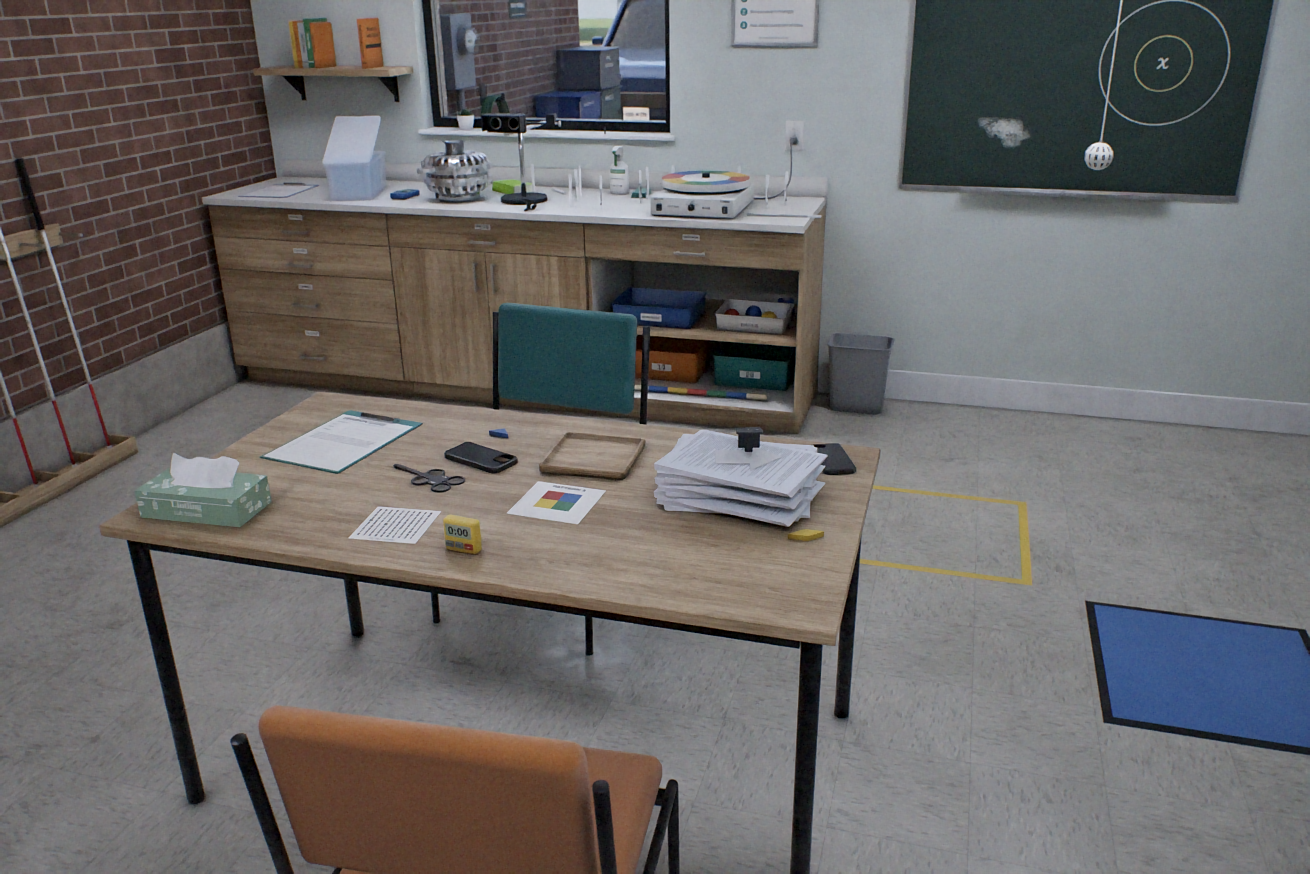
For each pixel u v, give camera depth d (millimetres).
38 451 4022
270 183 5035
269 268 4780
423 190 4807
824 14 4284
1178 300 4315
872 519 3718
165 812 2427
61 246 4062
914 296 4611
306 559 2025
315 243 4663
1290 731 2634
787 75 4413
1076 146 4196
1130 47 4015
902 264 4573
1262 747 2586
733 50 4436
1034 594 3248
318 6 4879
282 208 4643
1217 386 4398
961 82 4226
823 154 4492
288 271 4758
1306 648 2960
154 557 3529
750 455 2192
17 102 3815
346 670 2927
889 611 3170
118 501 3922
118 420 4395
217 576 3408
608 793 1315
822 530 2093
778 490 2044
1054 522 3680
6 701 2817
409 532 2103
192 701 2807
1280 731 2634
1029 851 2287
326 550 2042
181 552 2162
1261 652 2945
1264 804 2408
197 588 3341
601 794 1308
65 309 4031
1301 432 4359
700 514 2163
